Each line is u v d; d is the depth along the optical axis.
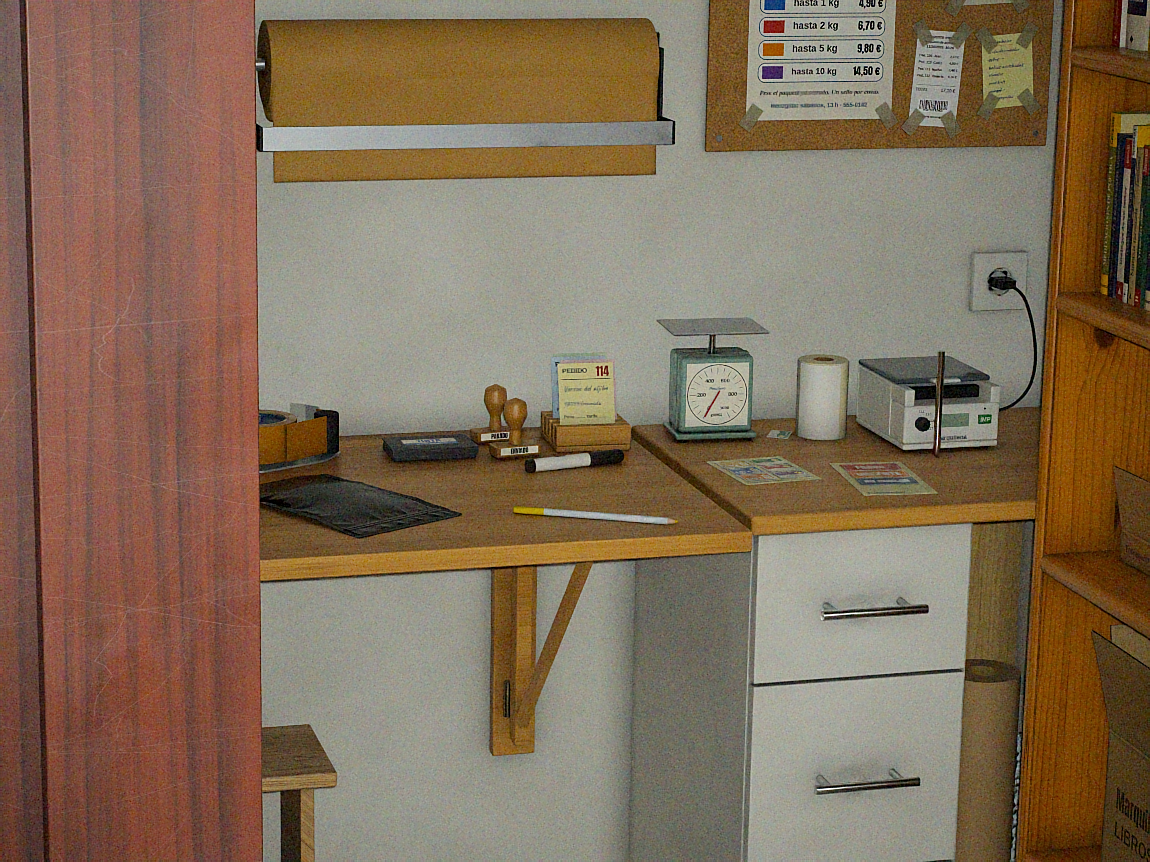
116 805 1.328
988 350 3.832
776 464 3.480
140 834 1.337
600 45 3.439
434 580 3.681
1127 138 3.021
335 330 3.565
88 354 1.274
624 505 3.269
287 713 3.666
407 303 3.584
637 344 3.685
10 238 1.256
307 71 3.338
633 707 3.781
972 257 3.790
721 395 3.590
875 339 3.780
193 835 1.350
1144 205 2.980
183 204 1.278
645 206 3.644
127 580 1.306
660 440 3.603
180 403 1.299
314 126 3.340
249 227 1.295
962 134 3.739
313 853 3.420
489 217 3.588
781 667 3.294
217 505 1.318
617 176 3.624
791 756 3.325
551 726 3.777
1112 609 2.989
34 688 1.308
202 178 1.280
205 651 1.332
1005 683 3.501
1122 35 3.016
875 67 3.681
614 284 3.657
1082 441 3.143
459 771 3.754
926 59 3.699
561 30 3.435
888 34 3.676
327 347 3.567
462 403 3.636
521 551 3.089
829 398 3.607
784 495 3.328
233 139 1.282
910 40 3.687
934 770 3.384
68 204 1.254
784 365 3.751
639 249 3.656
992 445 3.588
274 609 3.628
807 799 3.344
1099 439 3.149
